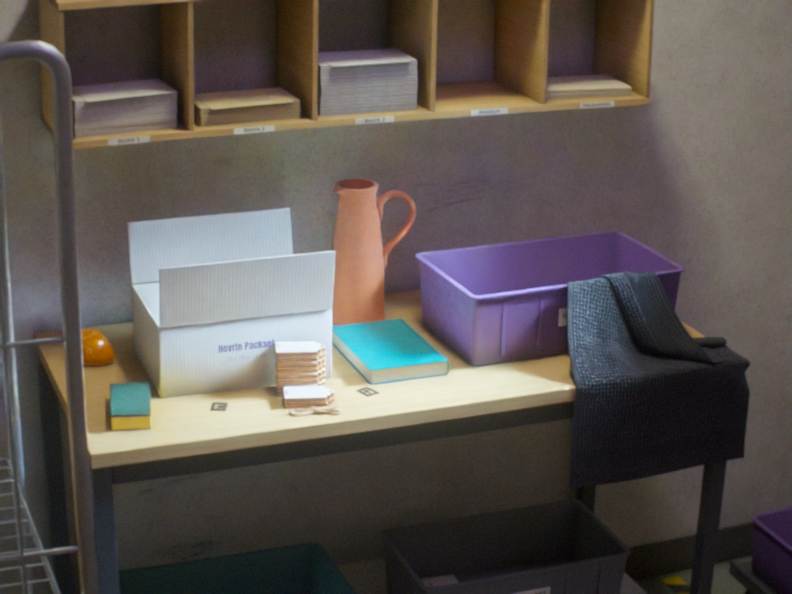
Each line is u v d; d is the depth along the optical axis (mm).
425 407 2990
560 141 3610
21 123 3158
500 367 3175
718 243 3855
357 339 3213
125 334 3300
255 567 3465
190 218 3193
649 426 3177
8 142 3161
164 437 2844
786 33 3737
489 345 3162
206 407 2970
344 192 3277
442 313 3267
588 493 3881
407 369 3101
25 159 3185
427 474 3766
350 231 3293
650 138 3692
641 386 3138
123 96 2994
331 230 3479
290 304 3022
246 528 3639
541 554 3722
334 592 3399
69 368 2045
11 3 3072
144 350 3108
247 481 3601
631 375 3136
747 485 4138
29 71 3130
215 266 2932
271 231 3250
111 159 3251
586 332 3161
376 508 3746
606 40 3502
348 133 3421
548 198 3645
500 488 3853
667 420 3190
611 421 3139
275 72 3319
